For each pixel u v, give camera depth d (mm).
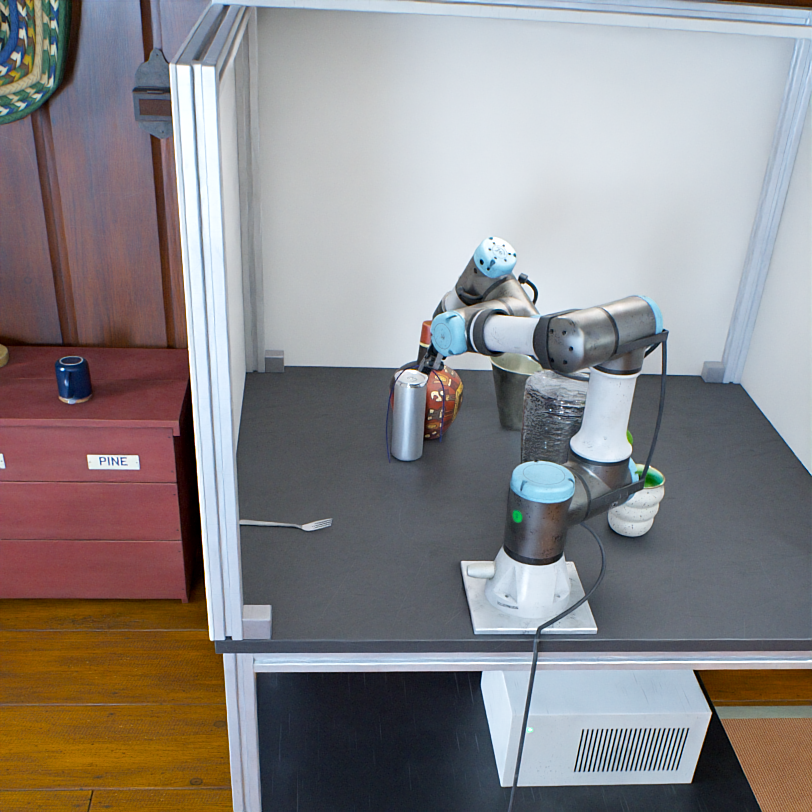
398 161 2052
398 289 2205
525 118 2022
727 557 1761
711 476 1989
